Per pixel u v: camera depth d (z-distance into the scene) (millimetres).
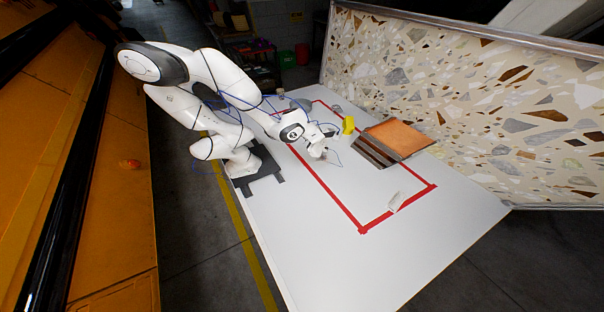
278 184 826
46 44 919
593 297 1060
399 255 624
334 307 532
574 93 448
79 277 498
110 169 810
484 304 1043
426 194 784
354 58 1010
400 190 798
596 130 452
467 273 1146
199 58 312
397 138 795
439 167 884
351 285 567
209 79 341
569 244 1256
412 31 677
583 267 1162
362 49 925
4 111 577
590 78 416
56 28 1053
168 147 1951
